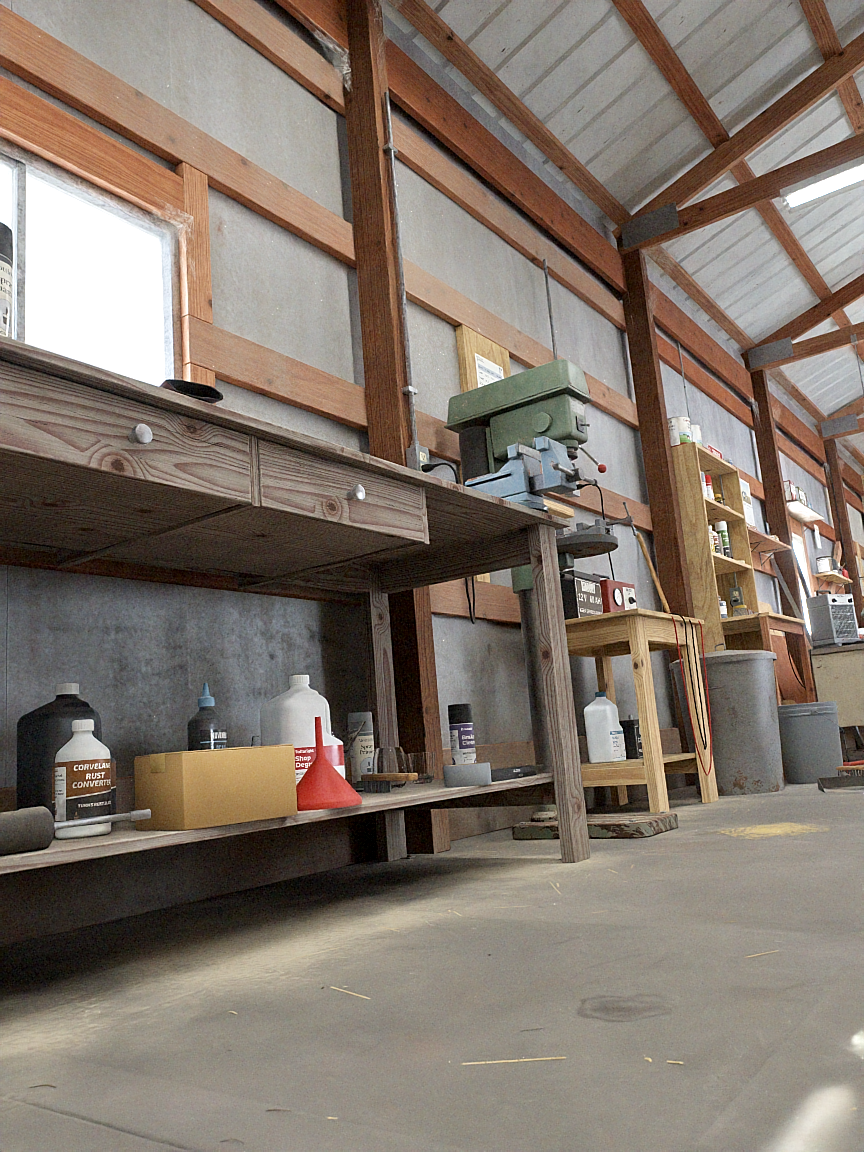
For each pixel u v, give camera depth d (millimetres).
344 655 2779
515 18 3898
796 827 2588
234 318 2649
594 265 4892
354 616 2850
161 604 2256
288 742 1843
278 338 2792
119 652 2133
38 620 1981
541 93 4308
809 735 4221
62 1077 963
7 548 1910
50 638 1996
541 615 2372
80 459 1291
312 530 1794
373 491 1838
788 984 1079
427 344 3491
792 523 7655
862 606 8795
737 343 7206
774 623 4821
